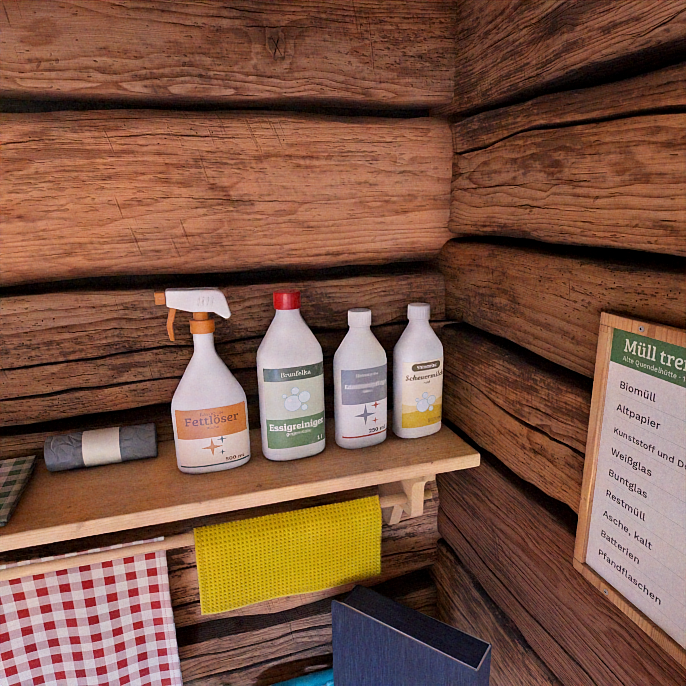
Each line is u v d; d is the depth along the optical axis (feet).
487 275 2.656
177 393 2.407
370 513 2.834
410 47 2.696
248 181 2.627
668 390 1.670
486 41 2.496
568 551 2.261
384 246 2.955
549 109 2.136
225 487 2.367
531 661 2.634
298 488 2.378
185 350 2.755
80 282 2.782
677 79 1.588
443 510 3.442
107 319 2.598
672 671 1.791
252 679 3.406
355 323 2.566
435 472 2.577
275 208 2.699
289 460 2.601
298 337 2.473
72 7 2.251
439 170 2.908
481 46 2.543
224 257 2.720
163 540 2.573
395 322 3.106
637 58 1.844
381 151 2.789
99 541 2.934
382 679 2.620
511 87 2.353
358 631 2.641
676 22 1.570
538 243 2.614
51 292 2.562
